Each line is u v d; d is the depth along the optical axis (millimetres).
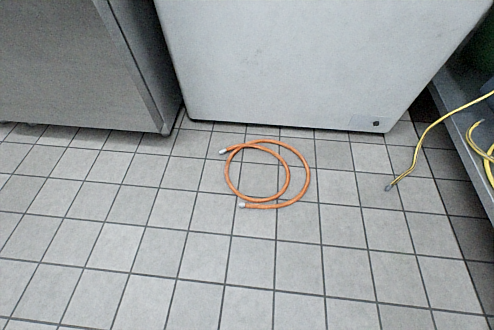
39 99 797
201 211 859
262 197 887
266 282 731
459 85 924
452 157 980
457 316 680
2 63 679
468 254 772
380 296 709
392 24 633
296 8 625
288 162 972
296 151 983
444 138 1034
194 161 978
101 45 594
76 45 602
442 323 671
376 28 646
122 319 682
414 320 675
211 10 652
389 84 793
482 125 811
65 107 818
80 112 833
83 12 528
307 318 680
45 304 703
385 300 703
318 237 805
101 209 866
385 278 735
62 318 684
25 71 696
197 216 849
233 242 798
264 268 753
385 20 627
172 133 1061
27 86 749
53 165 972
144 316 685
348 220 837
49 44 608
